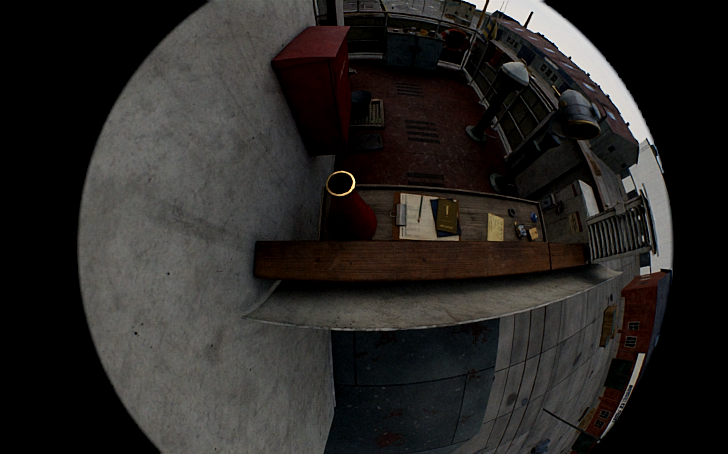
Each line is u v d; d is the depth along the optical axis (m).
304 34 0.435
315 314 0.480
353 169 1.802
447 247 0.527
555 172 1.169
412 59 2.020
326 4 0.602
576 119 0.506
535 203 0.856
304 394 0.762
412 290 0.630
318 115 0.704
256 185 0.501
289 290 0.607
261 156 0.502
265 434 0.328
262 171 0.525
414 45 1.721
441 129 1.965
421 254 0.520
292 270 0.501
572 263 0.534
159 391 0.083
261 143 0.485
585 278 0.570
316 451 0.657
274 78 0.432
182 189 0.215
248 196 0.464
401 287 0.650
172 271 0.199
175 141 0.164
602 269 0.627
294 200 0.838
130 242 0.102
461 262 0.520
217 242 0.340
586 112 0.411
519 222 0.835
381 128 1.916
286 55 0.376
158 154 0.133
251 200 0.482
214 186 0.312
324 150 0.975
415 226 0.802
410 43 1.681
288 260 0.505
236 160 0.378
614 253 0.337
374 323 0.437
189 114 0.171
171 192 0.188
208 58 0.130
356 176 1.787
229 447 0.159
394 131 1.922
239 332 0.392
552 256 0.535
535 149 1.076
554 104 0.841
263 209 0.560
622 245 0.285
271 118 0.507
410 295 0.600
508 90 1.107
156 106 0.081
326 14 0.811
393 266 0.512
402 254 0.519
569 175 0.994
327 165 1.489
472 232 0.812
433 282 0.682
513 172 1.512
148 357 0.095
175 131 0.154
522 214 0.846
